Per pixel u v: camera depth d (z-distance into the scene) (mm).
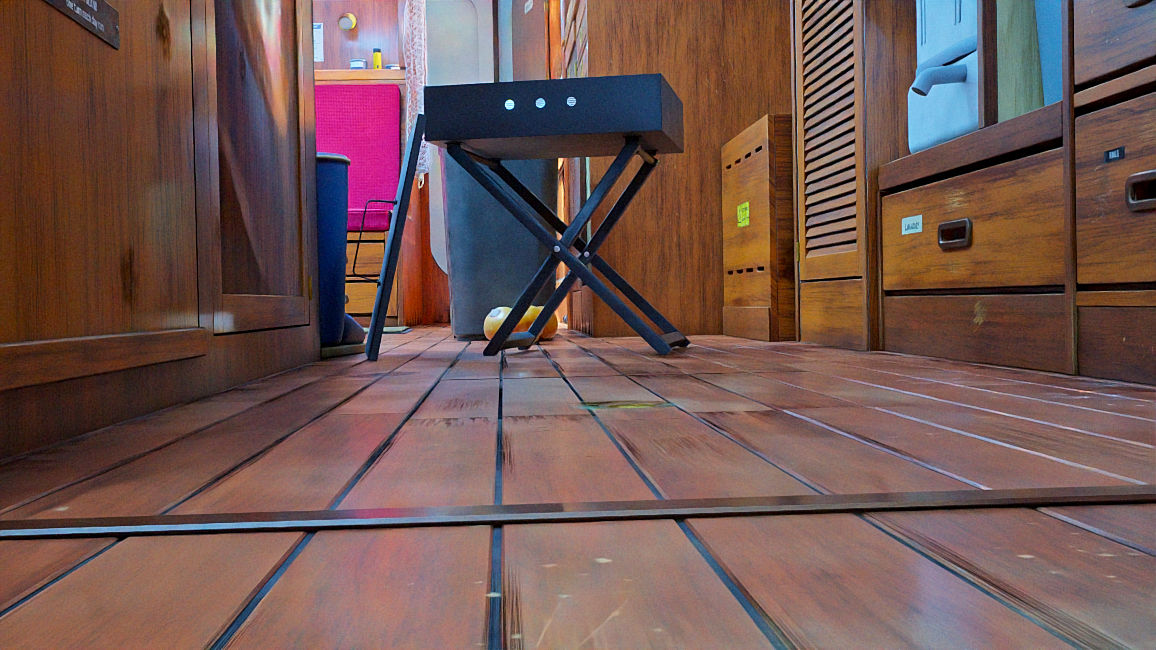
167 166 1153
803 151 2399
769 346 2258
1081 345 1303
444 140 2050
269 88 1702
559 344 2587
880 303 1976
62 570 432
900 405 1010
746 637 328
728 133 3027
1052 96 1469
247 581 407
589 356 2001
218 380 1340
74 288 895
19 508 568
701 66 3019
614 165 2027
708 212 3027
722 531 477
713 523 495
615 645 323
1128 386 1152
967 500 515
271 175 1703
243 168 1518
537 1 5704
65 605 379
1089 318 1284
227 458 741
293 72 1905
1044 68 1484
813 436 794
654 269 3021
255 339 1544
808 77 2373
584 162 3408
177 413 1068
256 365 1547
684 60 3016
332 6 5487
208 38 1328
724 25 3021
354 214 4448
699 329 3031
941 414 922
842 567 410
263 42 1666
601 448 753
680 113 2248
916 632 329
